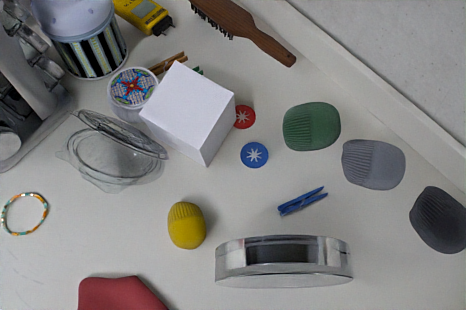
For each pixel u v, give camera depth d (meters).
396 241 0.507
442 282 0.487
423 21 0.456
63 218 0.508
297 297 0.475
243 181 0.536
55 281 0.475
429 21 0.450
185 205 0.482
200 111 0.470
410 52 0.501
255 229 0.509
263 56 0.628
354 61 0.553
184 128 0.465
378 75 0.574
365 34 0.543
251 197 0.527
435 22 0.444
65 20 0.481
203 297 0.472
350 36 0.568
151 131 0.565
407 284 0.485
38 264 0.483
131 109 0.529
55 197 0.520
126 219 0.510
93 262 0.486
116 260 0.488
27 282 0.473
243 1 0.667
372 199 0.531
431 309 0.473
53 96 0.549
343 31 0.573
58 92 0.569
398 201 0.530
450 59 0.460
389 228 0.514
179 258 0.491
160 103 0.475
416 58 0.499
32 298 0.466
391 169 0.490
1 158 0.489
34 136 0.539
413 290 0.482
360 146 0.509
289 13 0.590
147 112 0.472
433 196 0.480
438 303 0.476
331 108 0.528
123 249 0.494
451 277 0.489
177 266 0.487
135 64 0.614
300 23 0.585
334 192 0.533
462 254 0.502
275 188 0.533
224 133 0.537
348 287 0.482
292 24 0.601
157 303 0.456
